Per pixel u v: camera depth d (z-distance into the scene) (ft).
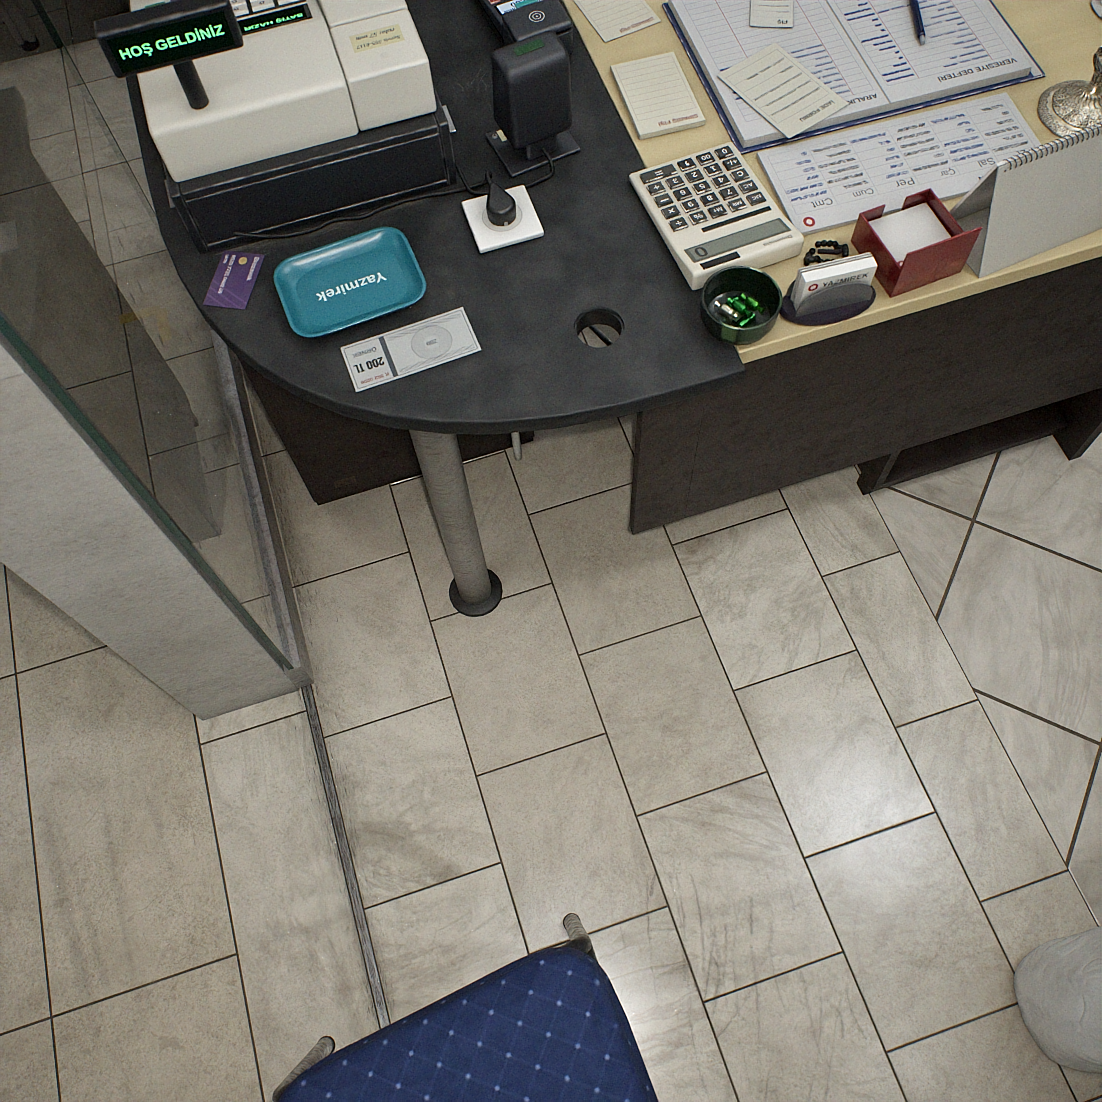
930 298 3.970
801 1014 5.130
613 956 5.281
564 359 3.894
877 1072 5.007
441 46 4.654
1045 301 4.676
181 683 5.364
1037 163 3.682
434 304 4.031
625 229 4.153
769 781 5.628
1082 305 4.825
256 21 3.966
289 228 4.217
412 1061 3.770
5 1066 5.181
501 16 4.554
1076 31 4.526
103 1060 5.174
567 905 5.397
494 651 6.016
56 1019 5.265
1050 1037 4.727
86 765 5.827
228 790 5.732
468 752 5.770
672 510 5.386
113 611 4.487
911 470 6.194
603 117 4.423
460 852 5.536
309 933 5.391
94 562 4.100
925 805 5.539
